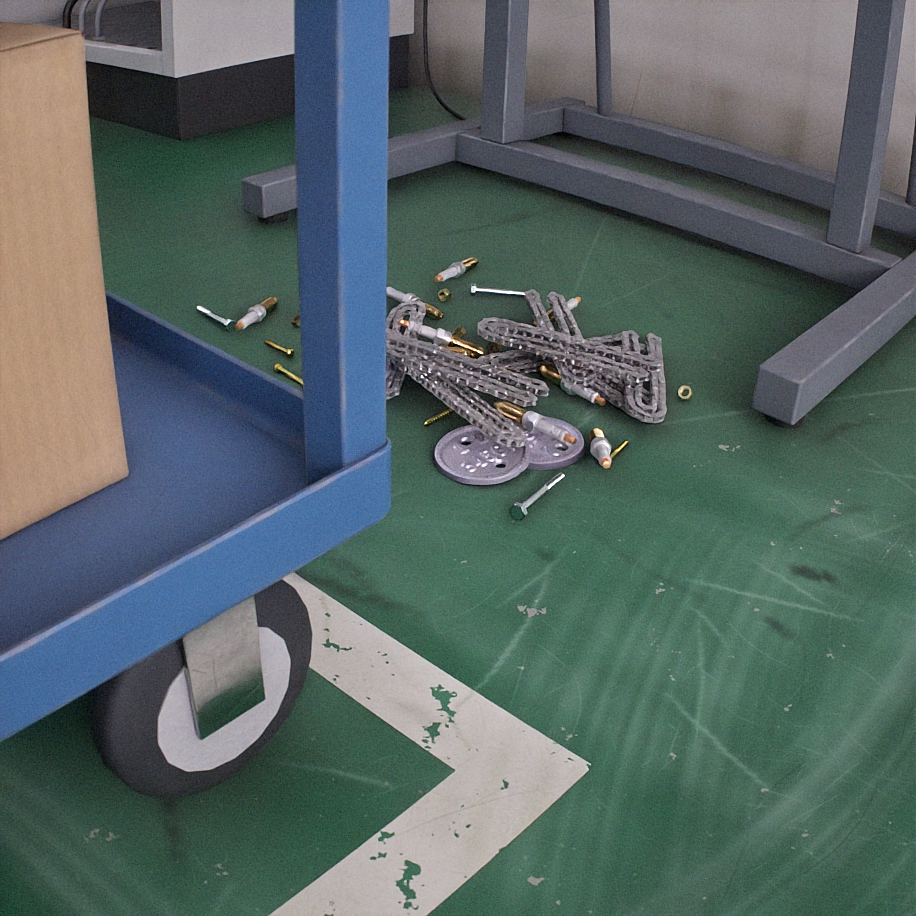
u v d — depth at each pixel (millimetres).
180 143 1484
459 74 1749
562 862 474
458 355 848
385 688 573
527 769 524
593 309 1005
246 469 469
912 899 443
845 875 459
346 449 426
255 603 468
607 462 729
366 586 648
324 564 665
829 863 466
